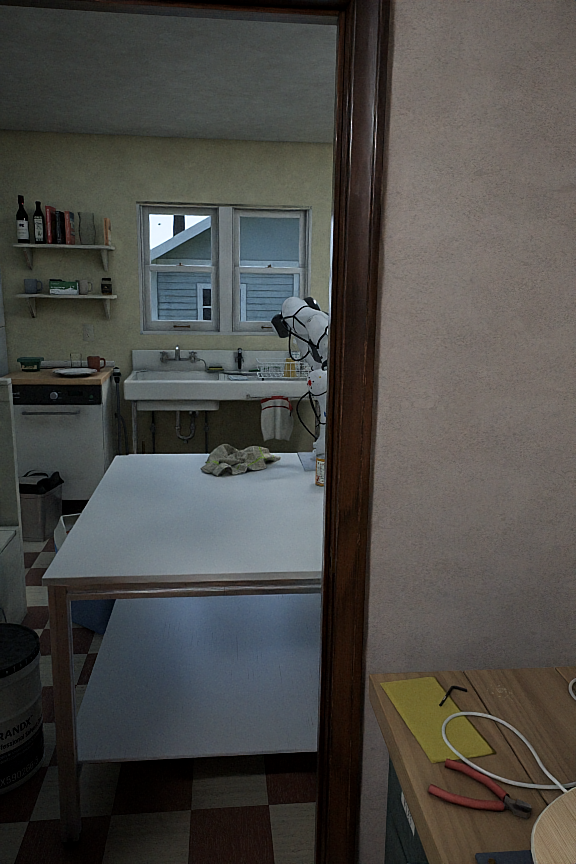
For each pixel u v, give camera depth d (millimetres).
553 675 1203
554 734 1047
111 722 2099
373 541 1513
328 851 1655
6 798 2119
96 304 4841
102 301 4841
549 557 1564
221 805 2098
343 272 1383
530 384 1473
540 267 1422
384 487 1489
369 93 1304
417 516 1511
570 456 1517
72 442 4350
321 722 1645
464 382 1457
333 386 1476
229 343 4991
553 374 1473
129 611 2793
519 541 1549
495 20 1313
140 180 4699
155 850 1934
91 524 2139
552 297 1437
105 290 4743
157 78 3311
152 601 2882
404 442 1472
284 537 2054
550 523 1547
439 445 1481
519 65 1334
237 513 2259
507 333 1444
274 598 2925
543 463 1514
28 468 4357
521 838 851
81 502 4472
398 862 1097
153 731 2060
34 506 4095
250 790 2160
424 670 1594
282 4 1304
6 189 4628
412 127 1338
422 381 1448
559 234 1411
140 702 2198
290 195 4817
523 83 1342
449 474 1498
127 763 2272
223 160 4725
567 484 1531
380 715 1116
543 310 1441
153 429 4977
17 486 3120
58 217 4548
